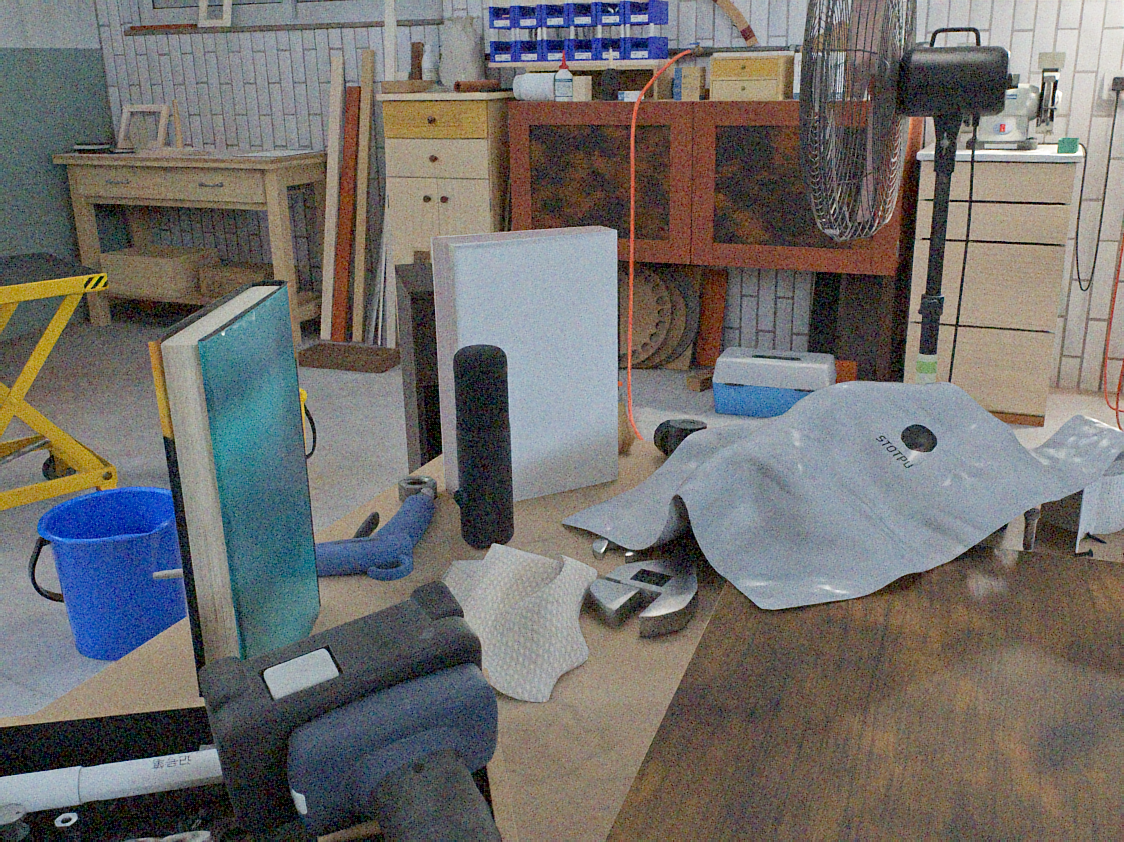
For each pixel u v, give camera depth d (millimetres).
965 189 3208
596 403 962
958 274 3286
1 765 565
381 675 469
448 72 4021
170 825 531
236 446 584
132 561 2039
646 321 4007
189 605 592
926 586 751
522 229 3856
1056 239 3148
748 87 3430
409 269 2292
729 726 597
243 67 4631
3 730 559
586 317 934
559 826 543
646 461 1040
